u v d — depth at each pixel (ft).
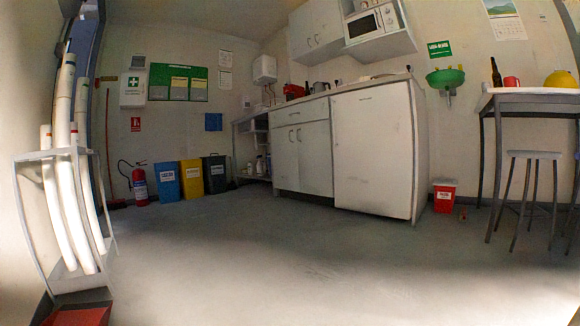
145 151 5.862
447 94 3.218
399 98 3.080
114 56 4.513
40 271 0.743
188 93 6.840
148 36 5.274
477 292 1.196
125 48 4.722
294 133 5.317
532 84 1.967
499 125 1.741
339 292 1.817
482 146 3.103
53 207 1.248
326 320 1.433
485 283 1.254
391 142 3.328
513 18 1.774
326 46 5.215
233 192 7.355
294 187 5.568
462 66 3.279
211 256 2.671
